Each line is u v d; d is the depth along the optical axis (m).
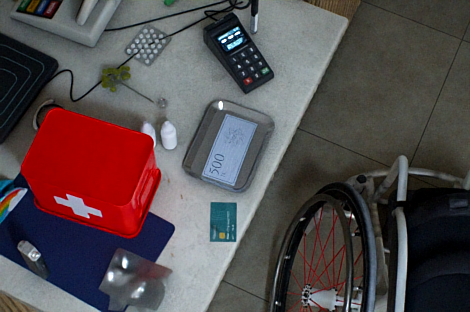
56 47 1.792
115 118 1.717
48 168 1.486
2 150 1.678
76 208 1.542
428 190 2.040
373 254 1.899
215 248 1.593
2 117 1.692
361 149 2.712
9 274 1.561
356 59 2.869
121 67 1.739
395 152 2.710
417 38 2.915
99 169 1.487
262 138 1.699
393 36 2.916
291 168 2.675
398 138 2.733
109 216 1.522
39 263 1.480
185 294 1.551
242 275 2.509
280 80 1.767
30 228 1.602
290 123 1.721
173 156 1.680
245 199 1.641
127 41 1.803
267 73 1.749
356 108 2.781
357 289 1.904
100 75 1.763
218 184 1.643
